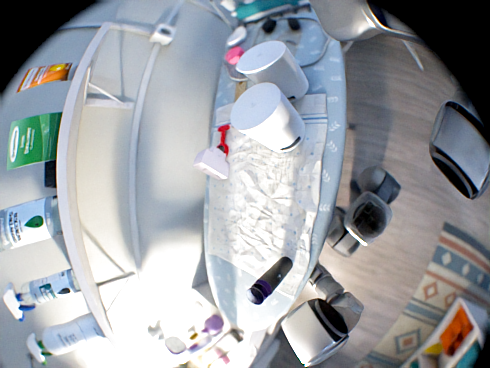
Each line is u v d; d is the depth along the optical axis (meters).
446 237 0.441
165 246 0.602
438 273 0.498
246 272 0.461
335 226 0.463
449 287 0.405
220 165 0.385
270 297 0.422
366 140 0.737
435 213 0.498
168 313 0.712
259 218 0.393
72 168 0.207
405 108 0.434
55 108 0.145
